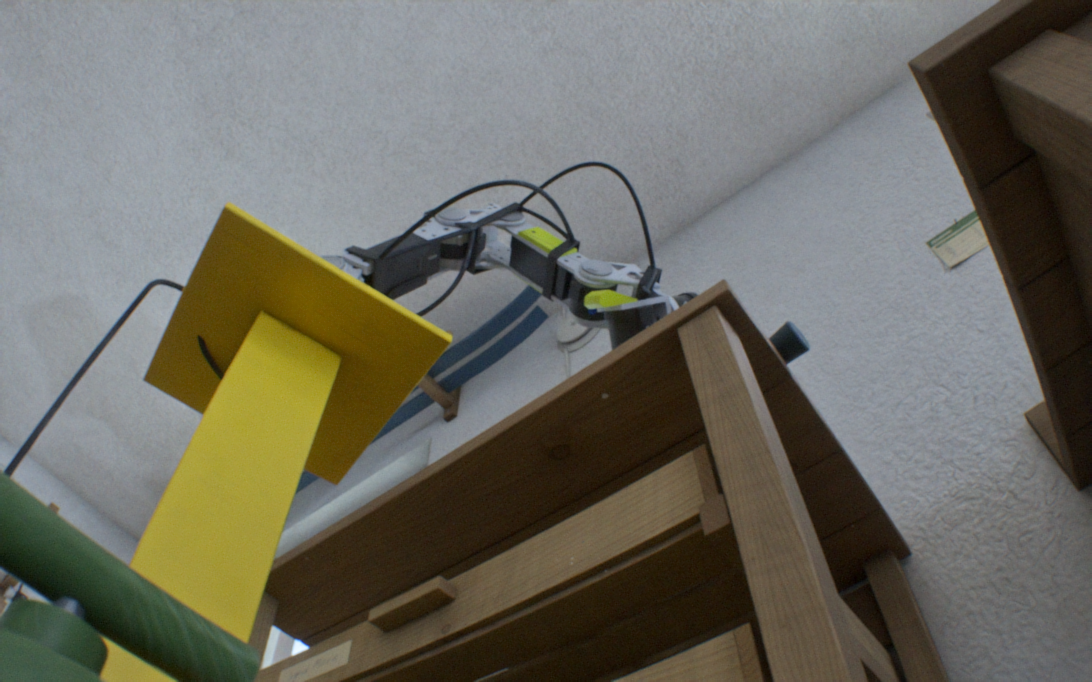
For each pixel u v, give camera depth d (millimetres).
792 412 766
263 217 1960
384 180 1914
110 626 177
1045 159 533
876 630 858
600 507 623
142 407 2328
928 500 962
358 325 744
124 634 179
